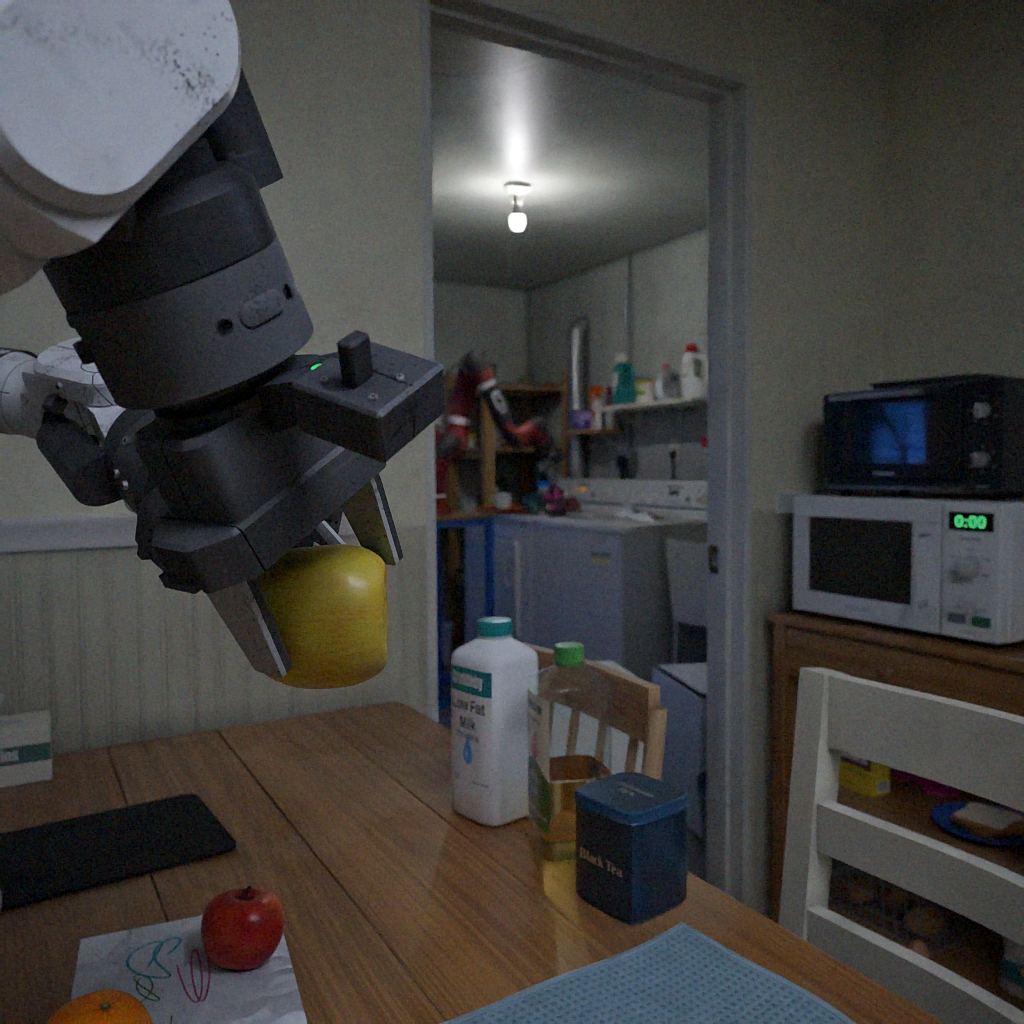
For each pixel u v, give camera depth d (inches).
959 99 79.94
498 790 38.82
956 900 30.20
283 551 14.56
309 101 56.82
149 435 13.99
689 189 136.22
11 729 44.55
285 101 56.01
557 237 164.37
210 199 12.12
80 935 30.24
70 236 10.31
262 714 56.67
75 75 9.90
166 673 53.51
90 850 36.47
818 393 83.14
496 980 27.41
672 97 101.97
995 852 63.55
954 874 30.24
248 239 12.72
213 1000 26.39
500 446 191.98
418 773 45.90
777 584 81.17
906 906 72.18
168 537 14.14
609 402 178.90
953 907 30.31
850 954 33.37
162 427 14.17
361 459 15.92
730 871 81.67
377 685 60.77
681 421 165.70
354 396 12.18
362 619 16.30
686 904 32.04
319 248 57.51
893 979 31.86
